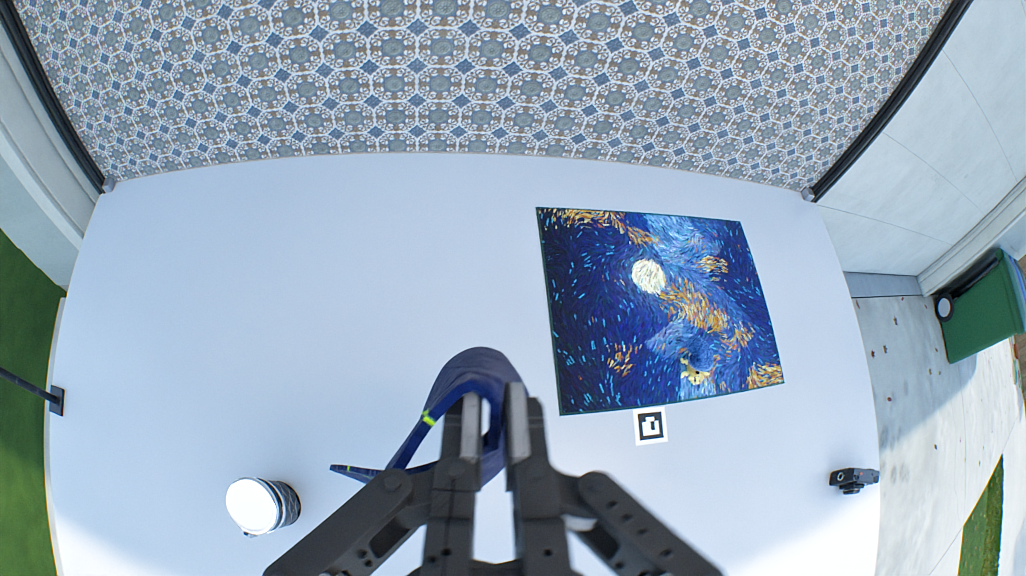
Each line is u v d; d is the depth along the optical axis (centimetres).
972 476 131.9
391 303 65.3
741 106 68.2
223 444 51.4
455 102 68.3
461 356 35.3
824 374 70.1
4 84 26.1
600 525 12.2
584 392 63.0
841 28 44.6
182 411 51.9
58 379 45.9
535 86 66.0
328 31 51.4
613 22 53.8
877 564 109.1
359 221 70.9
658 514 55.8
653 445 60.6
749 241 81.6
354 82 61.5
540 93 67.5
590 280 71.5
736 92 65.0
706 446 61.3
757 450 61.7
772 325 73.2
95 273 57.7
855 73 53.2
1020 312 88.6
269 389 56.6
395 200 73.6
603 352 66.2
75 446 41.8
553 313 68.0
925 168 95.5
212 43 46.7
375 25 52.1
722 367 67.6
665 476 58.6
